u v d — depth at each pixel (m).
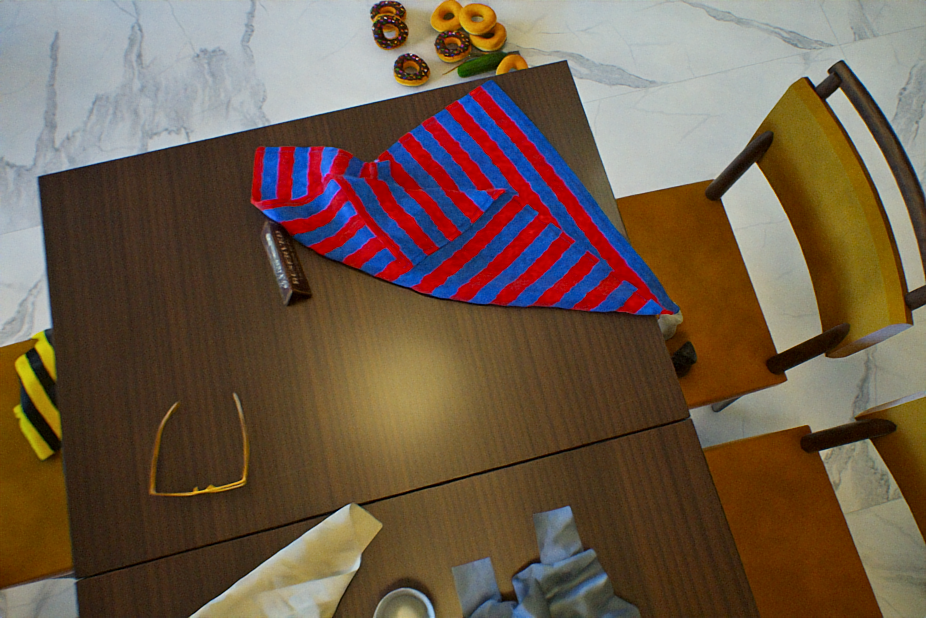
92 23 2.085
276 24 2.087
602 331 1.045
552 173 1.114
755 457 1.267
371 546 0.957
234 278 1.066
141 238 1.083
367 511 0.970
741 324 1.337
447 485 0.980
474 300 1.043
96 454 0.990
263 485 0.979
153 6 2.103
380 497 0.975
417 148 1.125
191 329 1.042
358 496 0.975
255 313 1.050
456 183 1.108
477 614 0.897
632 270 1.068
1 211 1.911
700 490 0.980
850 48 2.073
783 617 1.191
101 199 1.102
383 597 0.938
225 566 0.949
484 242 1.075
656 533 0.963
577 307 1.043
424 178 1.110
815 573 1.211
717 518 0.969
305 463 0.988
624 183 1.944
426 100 1.155
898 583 1.652
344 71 2.042
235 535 0.960
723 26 2.093
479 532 0.963
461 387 1.020
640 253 1.378
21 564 1.209
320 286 1.063
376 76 2.038
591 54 2.063
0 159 1.956
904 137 1.989
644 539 0.961
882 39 2.082
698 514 0.971
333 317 1.049
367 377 1.023
